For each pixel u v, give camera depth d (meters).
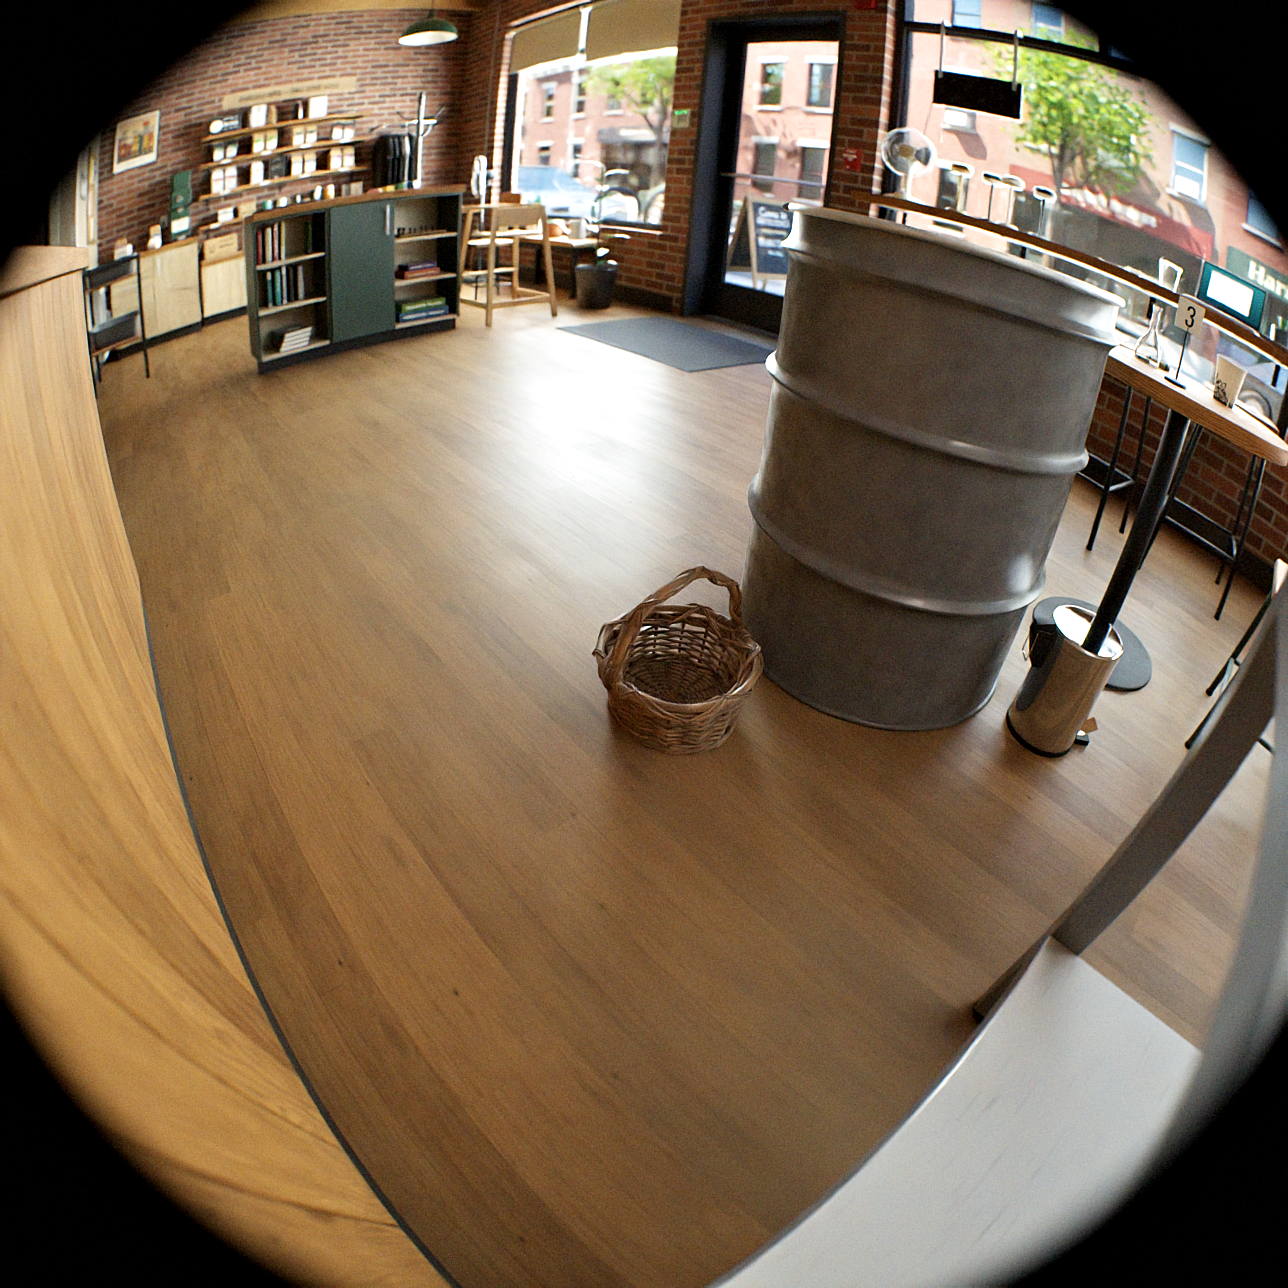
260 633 1.322
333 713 1.163
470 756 1.119
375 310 3.141
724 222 3.770
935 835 1.041
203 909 0.601
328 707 1.173
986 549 1.003
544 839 1.001
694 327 3.836
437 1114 0.634
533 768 1.112
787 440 1.121
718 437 2.345
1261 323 1.500
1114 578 1.410
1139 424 2.264
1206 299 1.686
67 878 0.251
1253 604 1.865
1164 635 1.600
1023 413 0.860
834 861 0.999
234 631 1.319
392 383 2.719
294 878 0.878
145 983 0.292
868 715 1.234
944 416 0.892
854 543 1.074
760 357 3.356
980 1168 0.415
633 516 1.822
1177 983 0.750
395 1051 0.695
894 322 0.857
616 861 0.980
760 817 1.064
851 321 0.907
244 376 2.944
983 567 1.024
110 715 0.547
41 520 0.433
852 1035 0.761
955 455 0.903
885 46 2.218
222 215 3.959
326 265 2.816
